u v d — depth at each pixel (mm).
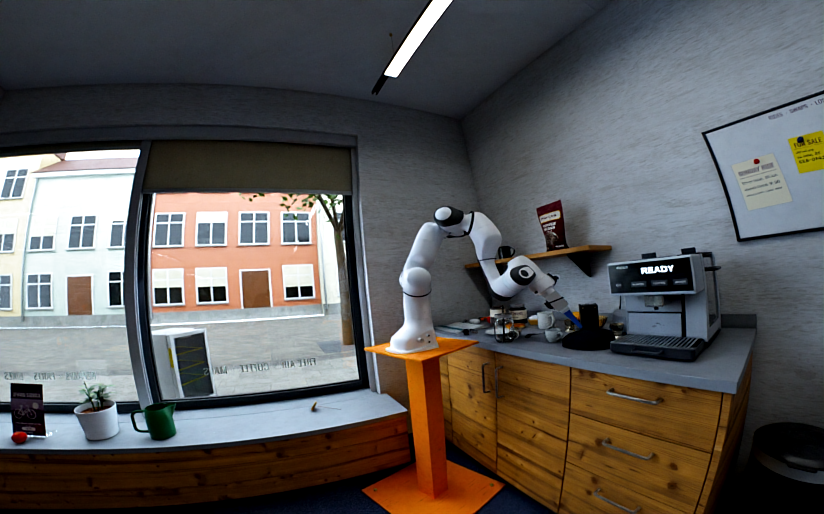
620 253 1121
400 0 950
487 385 1141
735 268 685
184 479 827
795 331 492
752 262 631
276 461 1008
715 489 374
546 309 1530
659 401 501
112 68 994
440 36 1208
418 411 1073
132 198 1194
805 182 447
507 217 1790
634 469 524
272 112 1518
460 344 1091
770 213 559
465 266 1870
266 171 1537
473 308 1890
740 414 478
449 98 1832
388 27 1130
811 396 410
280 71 1389
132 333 1117
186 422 1073
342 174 1729
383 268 1671
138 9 707
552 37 1157
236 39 1065
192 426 1040
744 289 655
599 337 793
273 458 1006
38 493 521
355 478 1161
